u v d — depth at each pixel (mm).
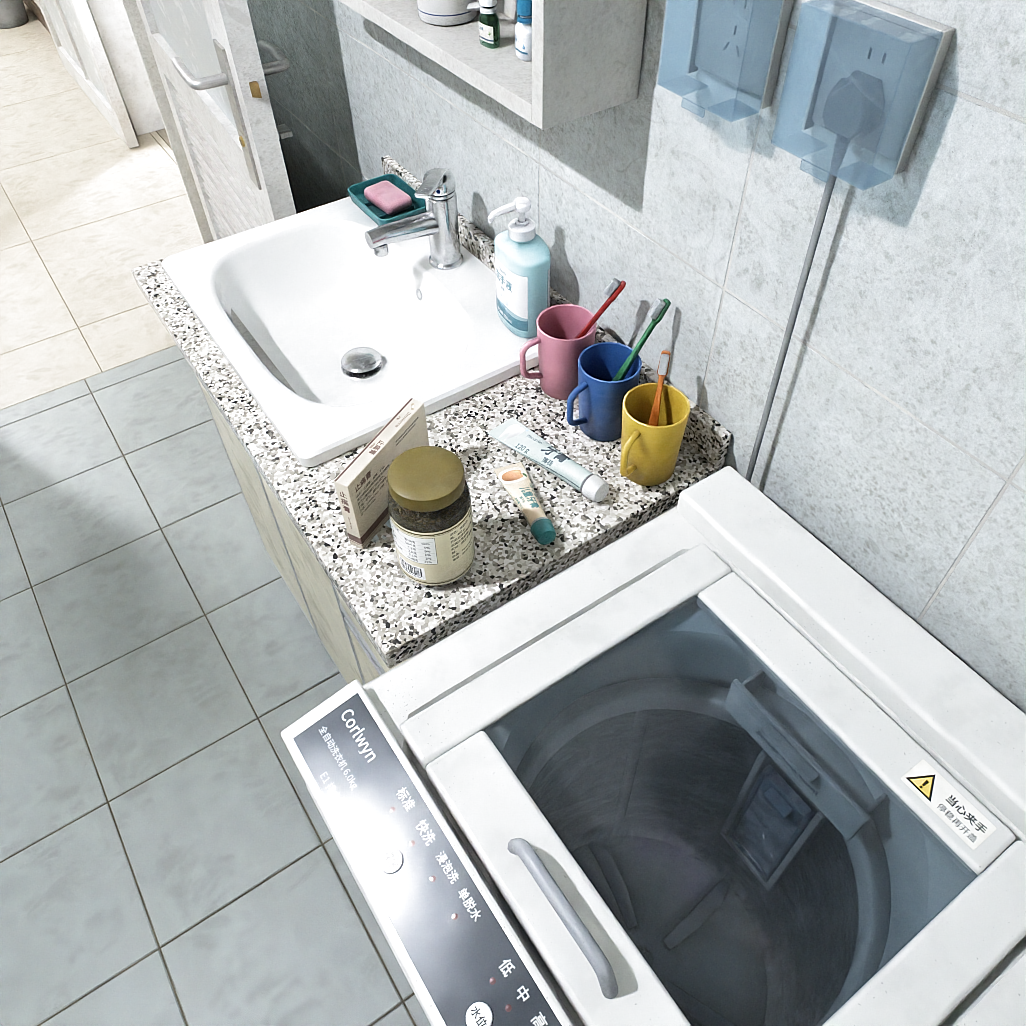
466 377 1054
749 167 754
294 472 977
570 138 957
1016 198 567
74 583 1885
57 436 2205
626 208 927
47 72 3801
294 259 1315
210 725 1650
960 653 798
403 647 824
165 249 2803
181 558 1929
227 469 2117
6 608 1842
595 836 1217
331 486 962
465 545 830
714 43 713
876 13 580
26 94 3645
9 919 1418
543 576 898
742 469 960
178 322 1174
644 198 894
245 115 1298
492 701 725
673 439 898
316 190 1794
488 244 1207
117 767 1595
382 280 1318
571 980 582
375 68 1298
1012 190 567
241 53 1223
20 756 1612
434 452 799
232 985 1348
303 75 1564
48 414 2263
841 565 795
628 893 1133
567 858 636
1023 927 601
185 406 2278
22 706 1685
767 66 678
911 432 730
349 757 689
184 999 1335
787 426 863
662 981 1064
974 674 716
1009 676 759
